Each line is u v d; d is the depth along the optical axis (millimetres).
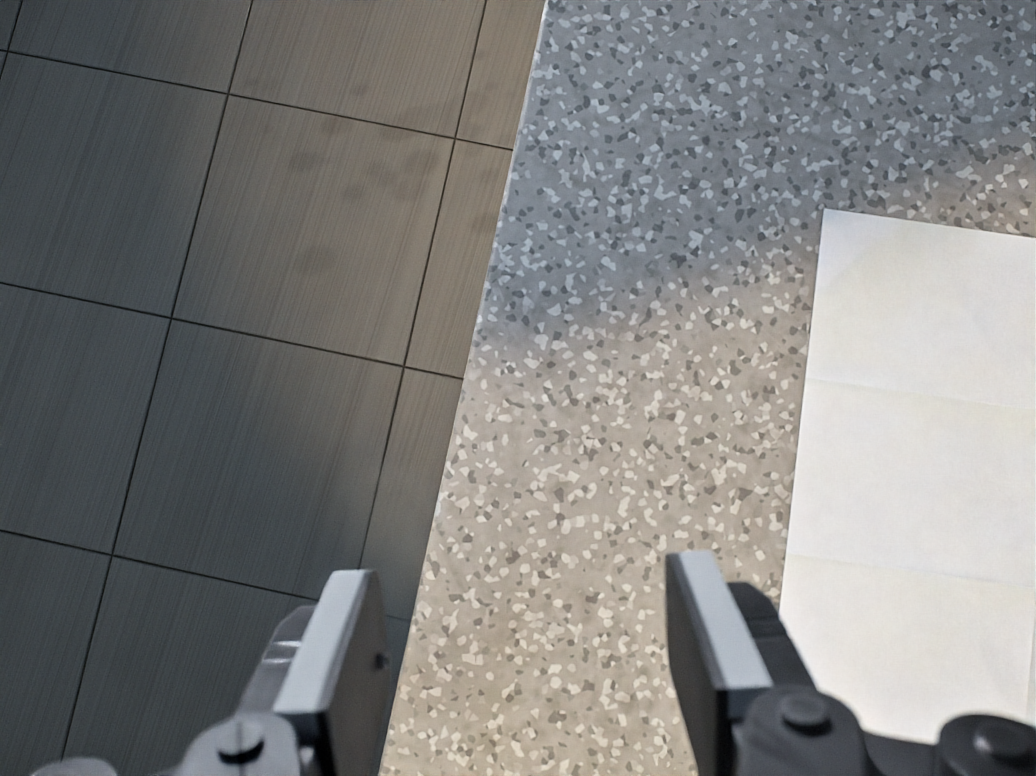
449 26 1226
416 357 1178
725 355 258
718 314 259
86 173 1209
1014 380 255
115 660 1140
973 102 265
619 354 258
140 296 1190
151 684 1136
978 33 267
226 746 92
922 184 262
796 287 260
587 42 268
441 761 246
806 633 248
